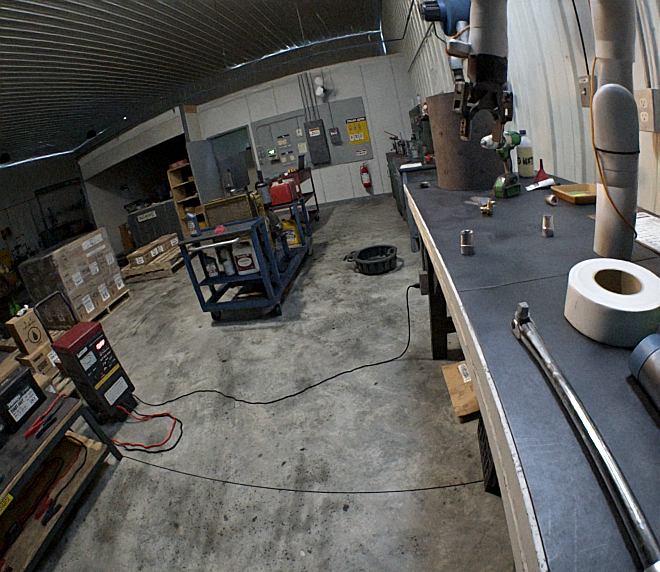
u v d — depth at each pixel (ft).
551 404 0.830
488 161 3.665
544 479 0.609
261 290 10.650
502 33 1.282
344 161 20.360
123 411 5.468
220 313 9.304
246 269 8.291
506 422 0.836
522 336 1.132
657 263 1.305
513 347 1.144
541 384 0.923
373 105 18.706
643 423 0.594
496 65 1.374
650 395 0.626
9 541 1.826
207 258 8.360
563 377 0.846
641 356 0.700
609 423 0.663
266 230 8.323
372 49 30.009
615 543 0.354
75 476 3.397
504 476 0.862
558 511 0.508
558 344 1.069
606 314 0.933
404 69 17.470
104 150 19.954
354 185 20.976
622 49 1.036
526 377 0.978
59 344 4.597
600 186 1.474
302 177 15.404
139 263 14.506
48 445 3.004
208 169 20.393
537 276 1.590
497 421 0.894
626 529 0.368
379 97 18.444
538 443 0.721
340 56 30.764
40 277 9.375
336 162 20.450
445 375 5.165
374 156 20.039
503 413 0.873
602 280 1.173
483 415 1.218
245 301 8.441
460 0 4.957
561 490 0.556
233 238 8.220
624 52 1.039
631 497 0.398
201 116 20.109
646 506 0.384
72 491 3.097
